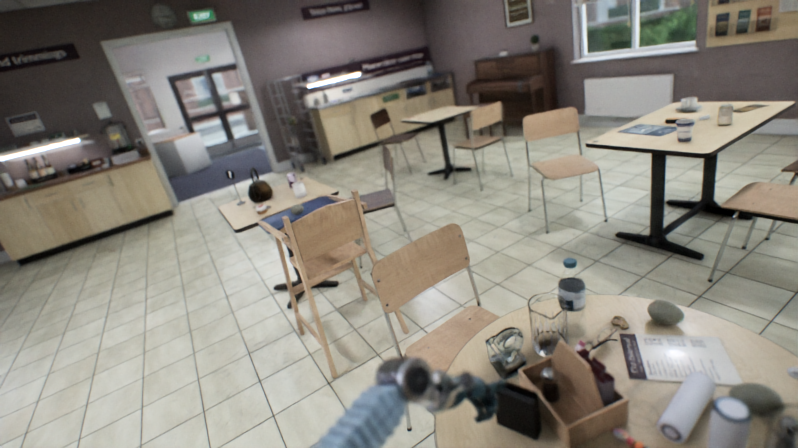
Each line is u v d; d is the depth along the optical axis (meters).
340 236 2.075
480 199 3.993
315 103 6.992
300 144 7.192
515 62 6.007
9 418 2.347
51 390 2.523
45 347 3.045
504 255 2.915
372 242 3.587
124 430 2.075
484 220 3.528
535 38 5.674
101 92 5.583
